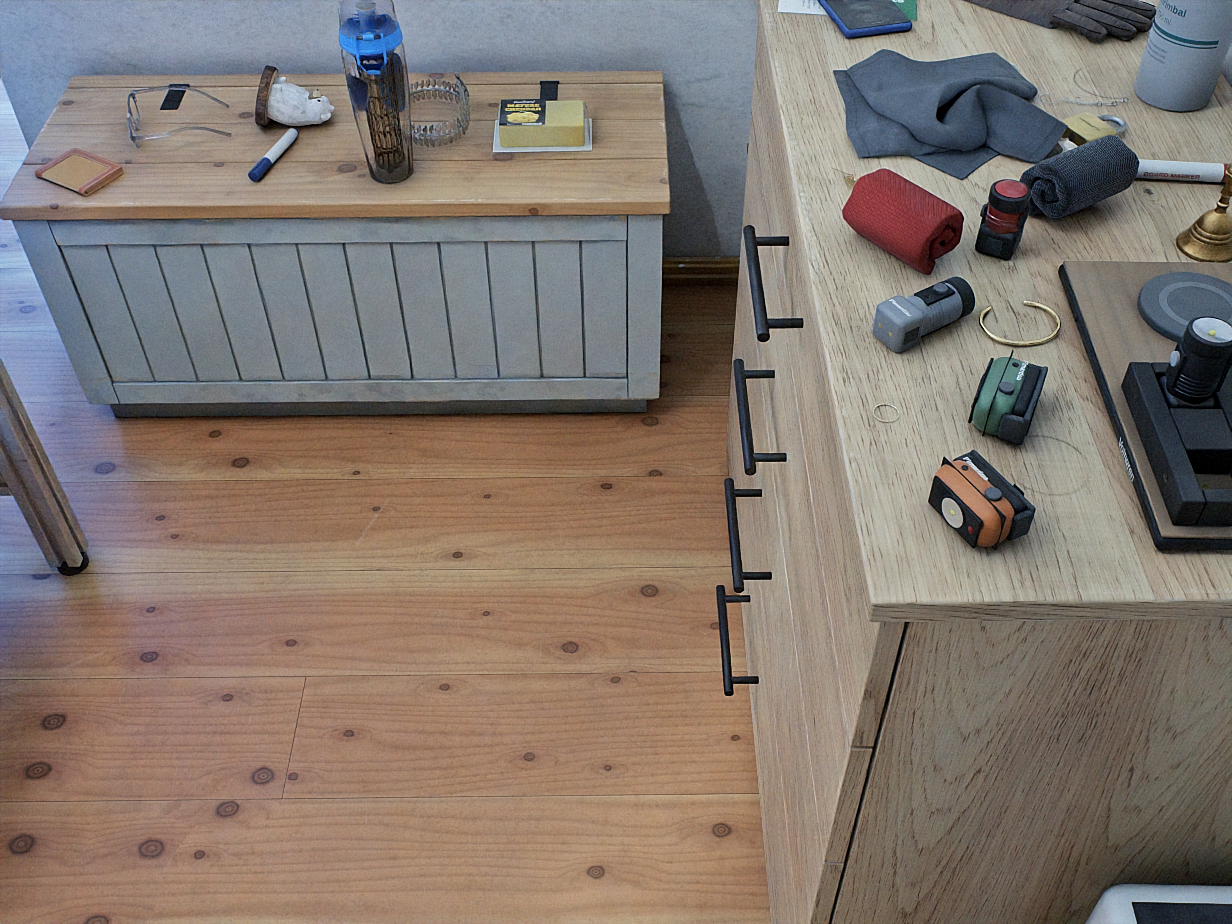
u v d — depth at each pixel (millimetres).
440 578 1908
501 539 1962
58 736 1717
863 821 1020
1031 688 888
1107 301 983
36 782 1668
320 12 2025
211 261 1899
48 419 2155
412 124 1963
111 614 1863
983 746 942
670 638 1829
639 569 1919
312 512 2003
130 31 2045
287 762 1688
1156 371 890
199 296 1946
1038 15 1333
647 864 1585
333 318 1980
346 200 1818
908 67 1239
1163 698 899
